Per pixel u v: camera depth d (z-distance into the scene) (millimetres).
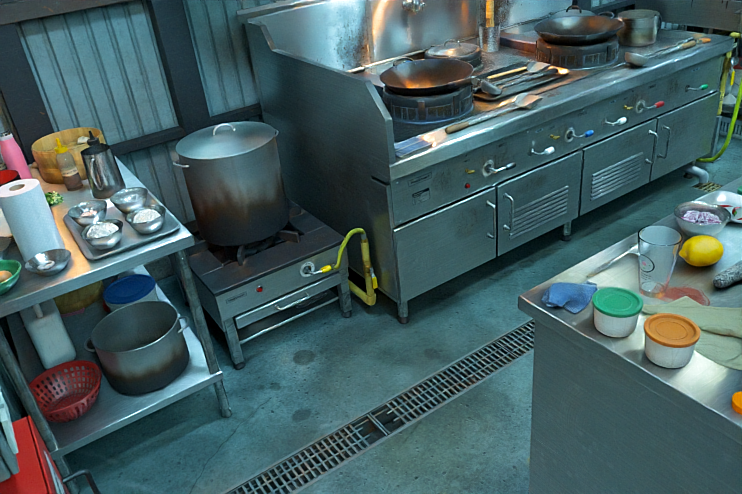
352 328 2853
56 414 2245
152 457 2321
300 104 2815
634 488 1412
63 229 2176
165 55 2961
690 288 1460
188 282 2137
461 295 2984
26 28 2693
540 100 2709
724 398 1170
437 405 2399
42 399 2321
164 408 2534
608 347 1319
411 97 2773
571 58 3221
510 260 3197
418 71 3062
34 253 1972
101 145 2387
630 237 1673
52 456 2095
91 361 2483
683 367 1248
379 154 2402
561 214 3087
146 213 2072
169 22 2915
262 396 2536
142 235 2076
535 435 1664
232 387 2599
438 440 2252
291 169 3165
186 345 2406
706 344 1296
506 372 2512
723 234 1640
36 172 2671
